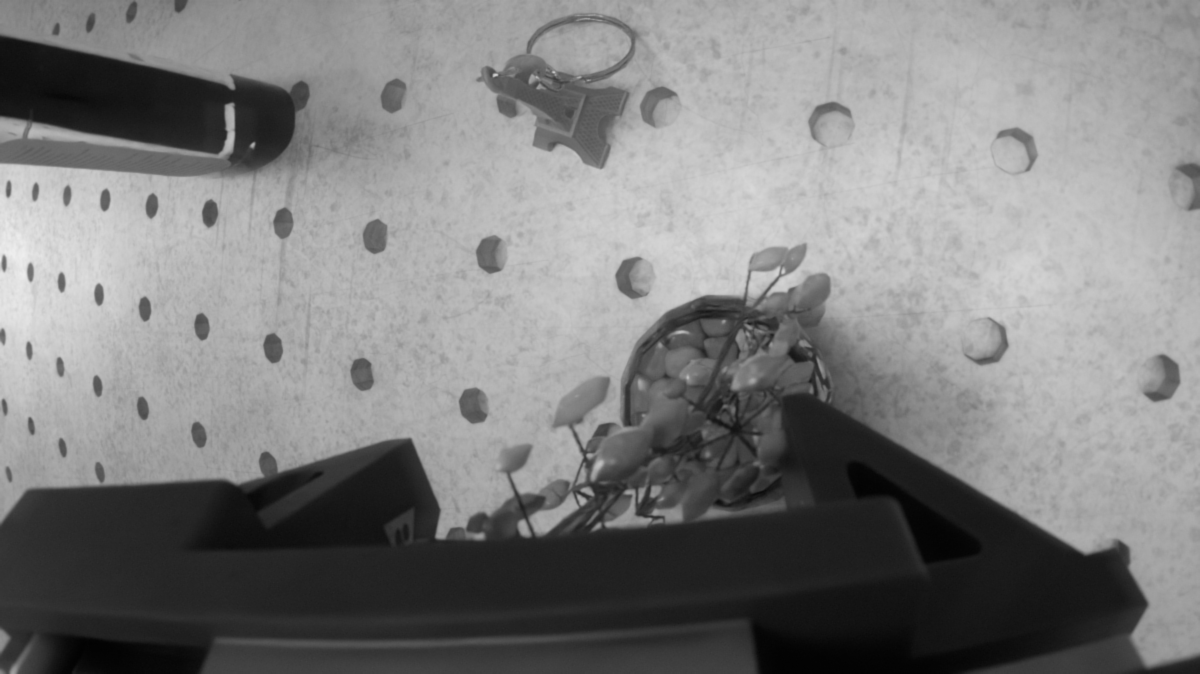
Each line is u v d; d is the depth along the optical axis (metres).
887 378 0.183
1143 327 0.154
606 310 0.215
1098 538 0.162
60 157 0.196
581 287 0.218
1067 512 0.165
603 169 0.211
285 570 0.050
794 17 0.184
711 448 0.117
